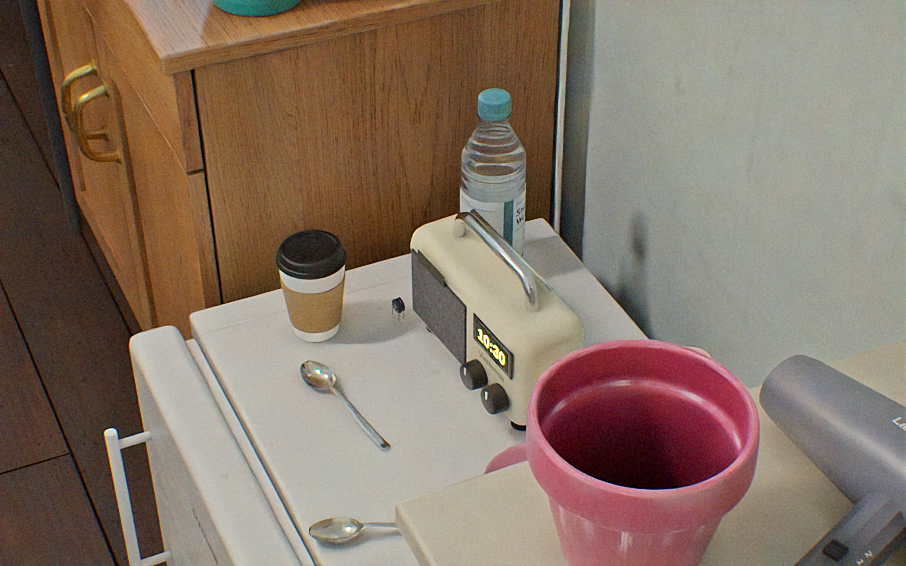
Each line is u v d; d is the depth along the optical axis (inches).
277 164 65.14
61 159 97.83
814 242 55.87
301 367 61.56
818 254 55.85
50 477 85.28
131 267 83.63
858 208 52.90
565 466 38.03
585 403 41.95
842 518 41.28
